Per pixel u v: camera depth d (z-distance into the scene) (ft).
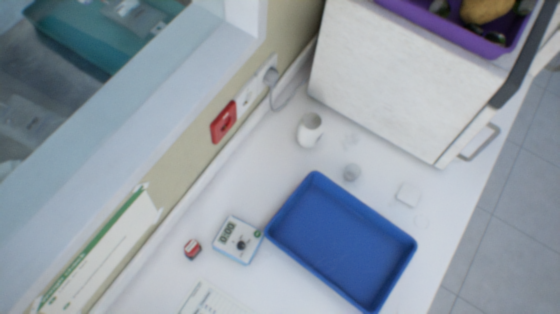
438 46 2.738
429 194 3.633
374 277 3.278
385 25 2.837
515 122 7.629
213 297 3.140
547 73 8.193
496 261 6.457
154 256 3.250
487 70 2.671
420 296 3.246
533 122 7.655
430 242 3.443
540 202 6.950
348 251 3.356
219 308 3.108
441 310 6.082
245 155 3.685
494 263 6.441
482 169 3.776
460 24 2.816
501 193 6.977
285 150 3.732
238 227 3.312
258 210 3.469
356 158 3.743
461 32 2.594
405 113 3.384
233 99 3.121
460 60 2.711
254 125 3.784
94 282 2.714
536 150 7.393
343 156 3.743
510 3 2.591
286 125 3.847
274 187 3.569
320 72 3.597
